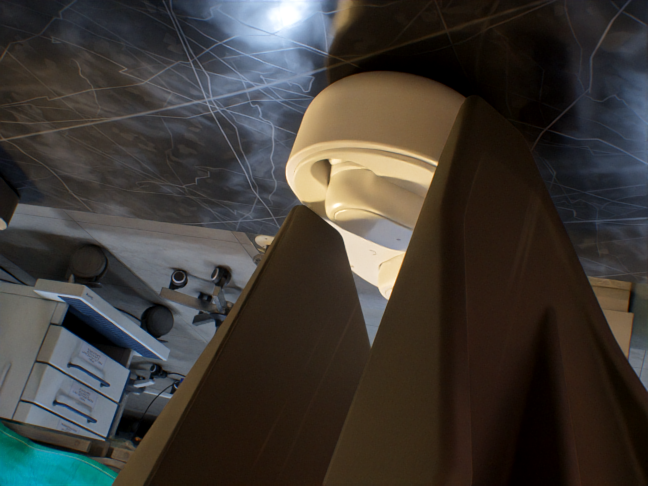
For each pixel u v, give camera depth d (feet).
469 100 0.451
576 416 0.400
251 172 0.728
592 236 0.679
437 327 0.328
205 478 0.496
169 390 17.142
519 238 0.424
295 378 0.545
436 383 0.303
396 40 0.514
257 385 0.529
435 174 0.424
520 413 0.378
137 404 19.748
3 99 0.720
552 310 0.417
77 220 9.335
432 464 0.275
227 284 9.523
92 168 0.805
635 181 0.590
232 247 8.895
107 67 0.629
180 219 0.868
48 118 0.731
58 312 9.823
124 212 0.889
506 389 0.380
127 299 11.747
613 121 0.533
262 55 0.564
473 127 0.436
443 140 0.502
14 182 0.890
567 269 0.435
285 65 0.568
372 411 0.327
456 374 0.306
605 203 0.627
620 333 6.280
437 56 0.518
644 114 0.519
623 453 0.410
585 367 0.417
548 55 0.492
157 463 0.487
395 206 0.526
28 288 10.101
